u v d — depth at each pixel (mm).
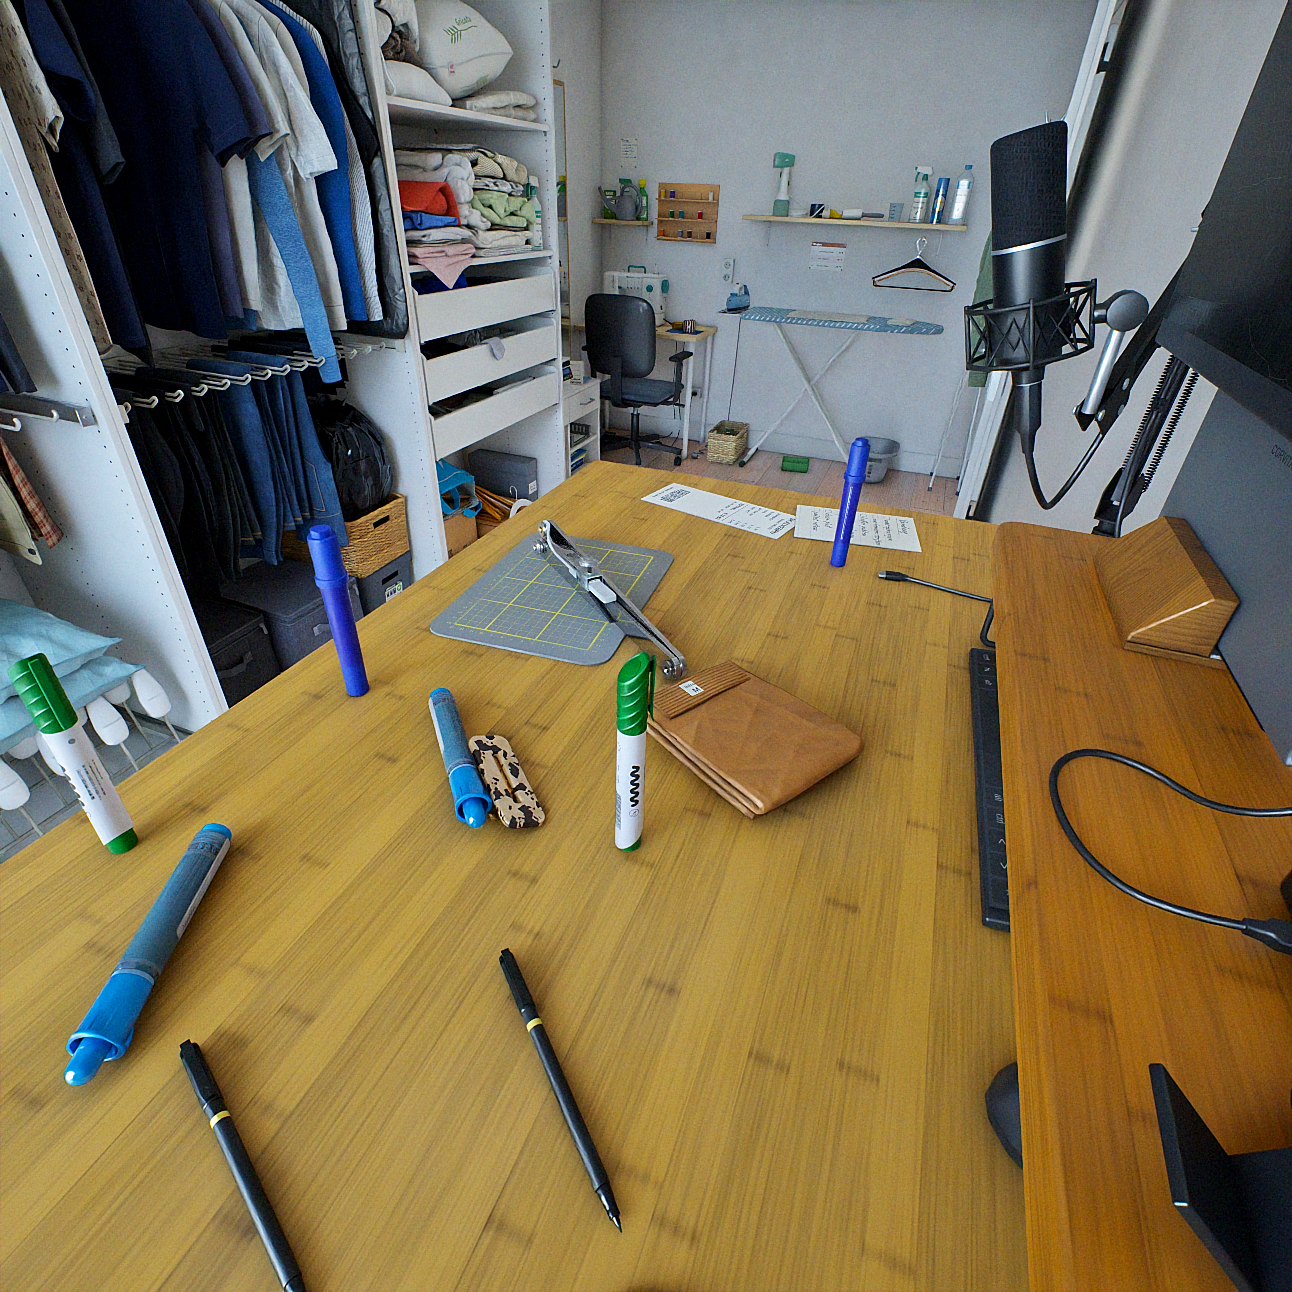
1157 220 1369
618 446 4418
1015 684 409
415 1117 308
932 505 4028
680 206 4235
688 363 4250
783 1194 289
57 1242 268
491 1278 263
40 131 1304
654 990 361
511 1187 288
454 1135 303
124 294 1514
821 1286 265
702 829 453
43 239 1276
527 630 644
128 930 379
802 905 407
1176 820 322
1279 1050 235
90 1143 295
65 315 1334
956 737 540
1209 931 273
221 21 1539
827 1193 290
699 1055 334
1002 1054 340
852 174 3865
